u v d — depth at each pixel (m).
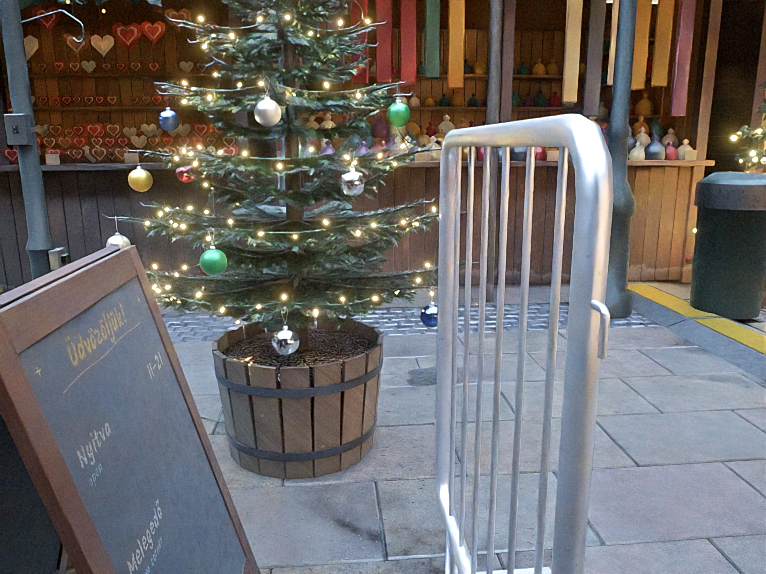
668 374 2.848
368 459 2.088
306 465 1.954
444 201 1.401
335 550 1.618
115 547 0.734
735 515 1.758
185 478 1.011
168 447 0.978
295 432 1.912
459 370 2.908
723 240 3.551
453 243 1.429
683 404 2.516
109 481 0.765
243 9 1.778
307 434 1.918
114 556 0.726
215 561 1.037
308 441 1.927
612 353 3.142
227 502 1.174
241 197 1.919
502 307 0.983
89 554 0.670
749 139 4.198
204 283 2.026
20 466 0.866
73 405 0.733
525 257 0.845
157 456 0.927
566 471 0.680
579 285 0.632
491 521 1.072
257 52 2.006
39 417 0.651
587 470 0.677
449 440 1.544
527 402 2.545
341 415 1.957
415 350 3.206
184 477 1.008
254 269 1.823
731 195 3.456
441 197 1.404
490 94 3.878
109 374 0.848
